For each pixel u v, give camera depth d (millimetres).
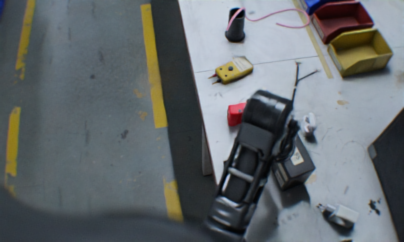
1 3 2275
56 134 1796
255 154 516
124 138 1787
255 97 516
